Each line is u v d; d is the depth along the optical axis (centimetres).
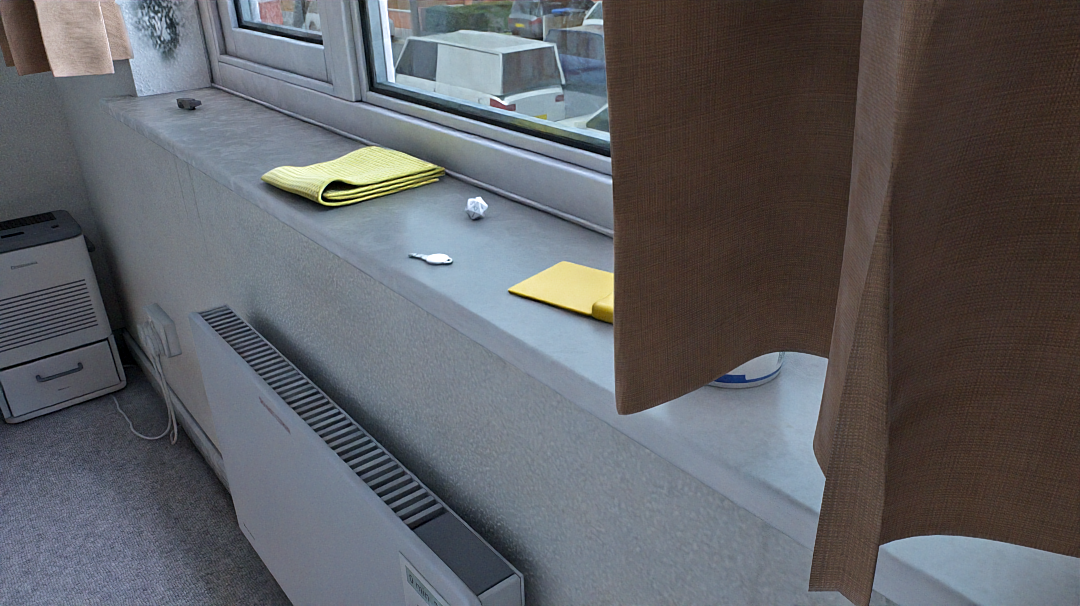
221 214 128.7
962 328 24.1
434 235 78.0
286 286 113.5
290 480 106.7
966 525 28.1
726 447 45.5
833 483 24.1
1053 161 21.6
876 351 21.5
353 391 104.6
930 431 26.1
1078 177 21.8
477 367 75.9
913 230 20.8
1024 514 27.2
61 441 206.2
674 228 33.7
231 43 147.3
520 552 80.2
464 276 68.7
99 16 127.1
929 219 21.1
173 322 184.9
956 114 19.5
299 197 90.2
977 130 20.3
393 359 91.1
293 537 114.9
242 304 134.5
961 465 26.9
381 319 90.5
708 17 30.7
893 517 27.6
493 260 71.8
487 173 90.4
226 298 141.6
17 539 173.1
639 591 65.4
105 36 128.5
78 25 125.9
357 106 111.0
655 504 60.2
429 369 84.4
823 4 32.5
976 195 21.6
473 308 62.9
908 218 20.4
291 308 114.7
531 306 62.9
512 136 86.7
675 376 36.7
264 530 129.2
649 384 36.1
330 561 102.8
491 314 61.9
